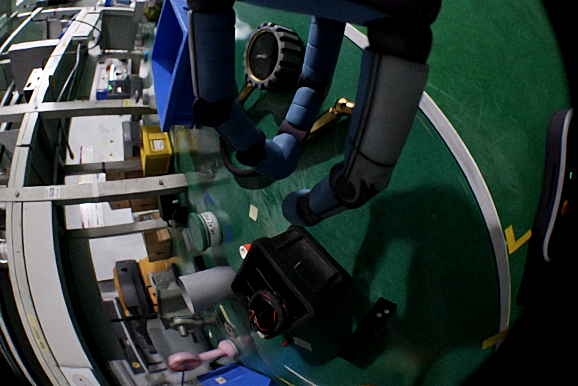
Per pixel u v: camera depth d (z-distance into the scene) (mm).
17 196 262
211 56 74
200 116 94
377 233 135
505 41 224
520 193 213
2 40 1256
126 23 1165
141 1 819
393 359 80
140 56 1399
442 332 54
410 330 83
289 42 180
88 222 2562
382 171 53
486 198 62
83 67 1068
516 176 245
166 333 588
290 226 202
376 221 136
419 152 109
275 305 142
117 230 647
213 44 70
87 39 716
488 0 224
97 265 2055
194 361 324
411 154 114
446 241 84
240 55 284
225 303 400
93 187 395
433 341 56
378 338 107
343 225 163
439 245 88
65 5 3956
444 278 76
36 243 239
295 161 118
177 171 598
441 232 89
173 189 504
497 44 268
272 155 112
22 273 175
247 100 277
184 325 395
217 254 399
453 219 82
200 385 1363
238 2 281
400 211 120
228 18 66
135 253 2463
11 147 453
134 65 4858
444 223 88
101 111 551
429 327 68
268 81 195
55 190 335
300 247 175
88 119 3709
